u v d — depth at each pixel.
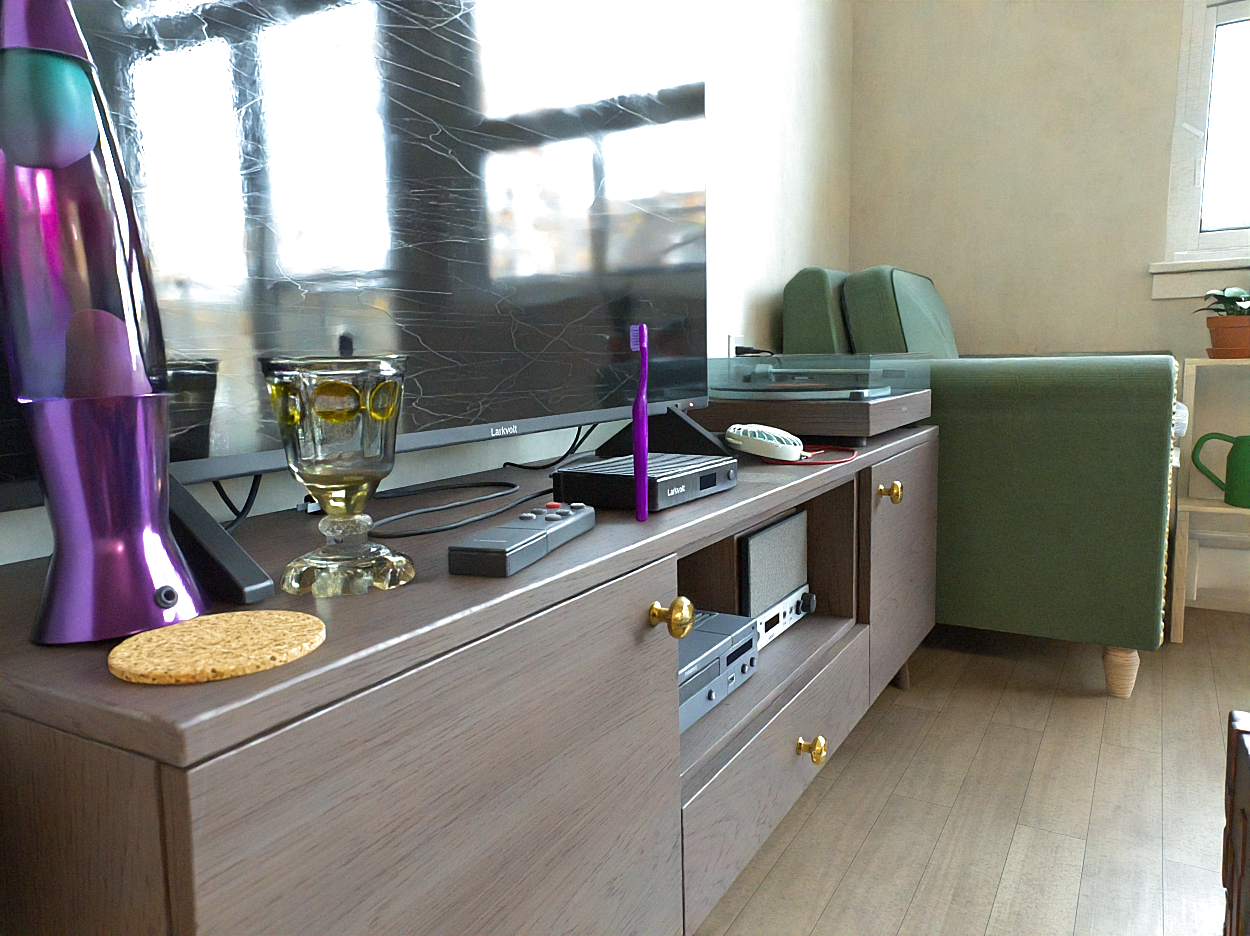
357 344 0.729
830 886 1.098
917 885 1.098
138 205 0.572
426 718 0.503
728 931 1.018
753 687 1.043
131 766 0.396
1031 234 2.287
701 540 0.848
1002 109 2.288
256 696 0.407
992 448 1.699
